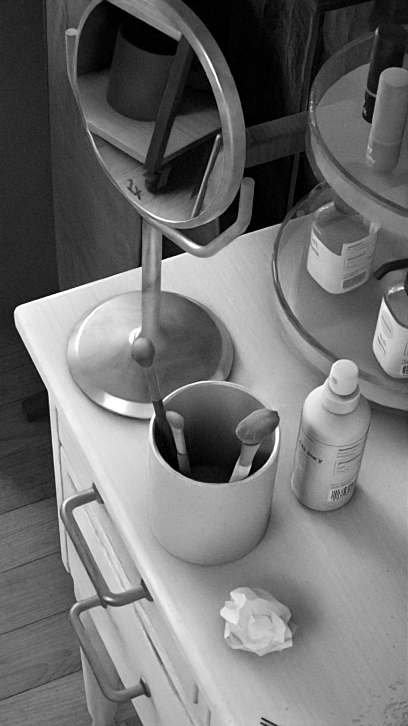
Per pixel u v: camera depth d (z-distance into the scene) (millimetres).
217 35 1577
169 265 1043
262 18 1379
